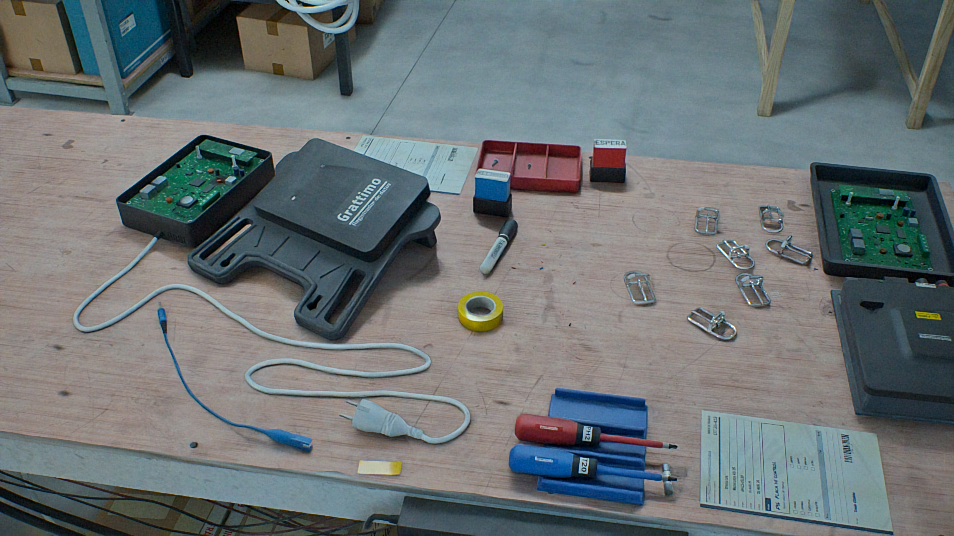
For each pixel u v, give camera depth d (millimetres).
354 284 1344
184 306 1309
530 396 1173
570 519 1054
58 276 1362
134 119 1713
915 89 3243
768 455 1096
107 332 1268
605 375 1201
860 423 1134
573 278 1352
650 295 1322
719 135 3230
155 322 1283
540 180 1511
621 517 1040
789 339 1250
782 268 1367
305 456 1100
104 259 1392
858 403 1141
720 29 3889
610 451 1096
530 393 1177
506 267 1372
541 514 1059
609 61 3665
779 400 1165
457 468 1086
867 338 1167
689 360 1221
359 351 1237
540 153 1602
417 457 1099
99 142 1652
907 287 1243
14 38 3316
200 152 1541
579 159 1553
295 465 1090
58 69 3354
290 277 1320
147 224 1421
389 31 3886
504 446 1111
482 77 3566
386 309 1302
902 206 1478
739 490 1057
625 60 3671
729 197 1508
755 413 1149
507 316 1289
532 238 1426
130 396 1176
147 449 1109
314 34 3479
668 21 3951
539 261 1383
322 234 1320
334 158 1415
